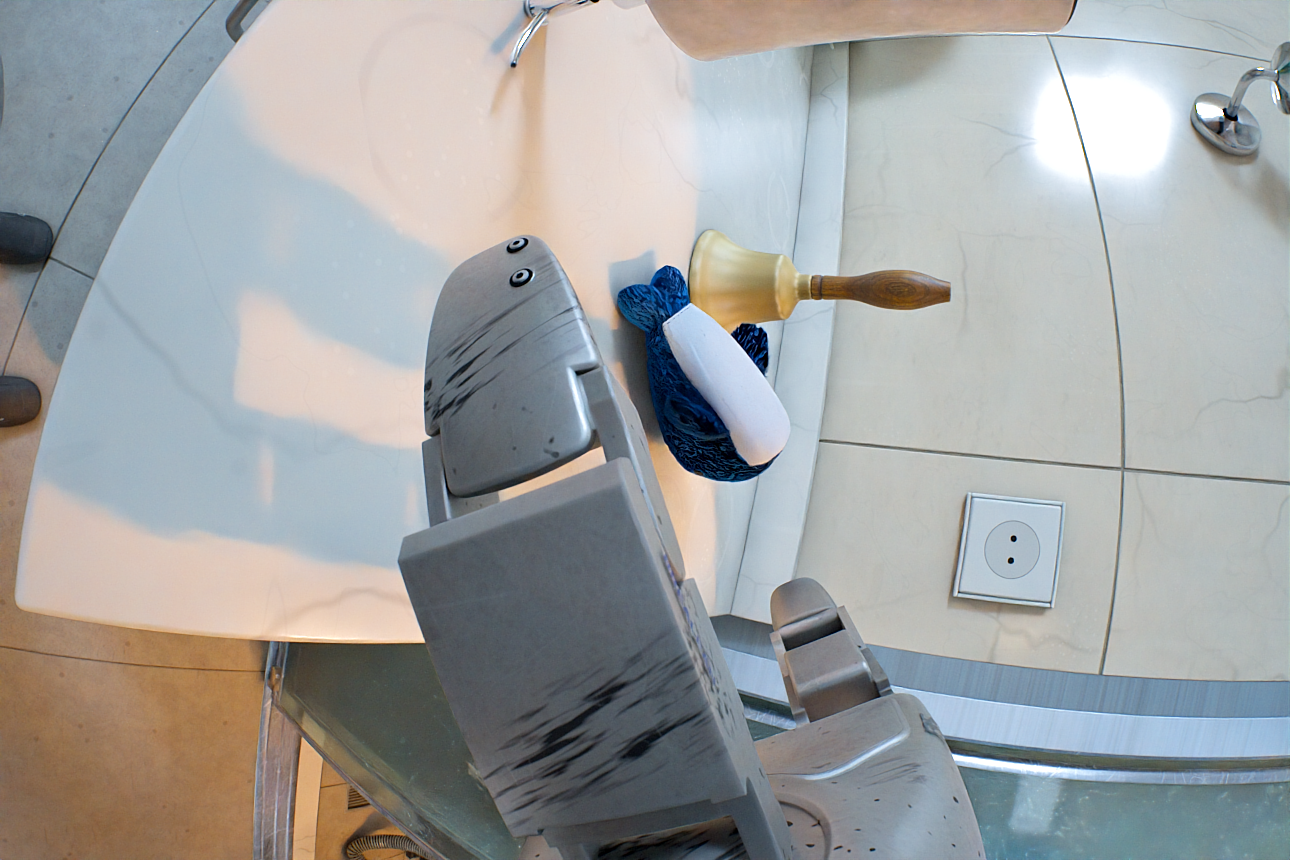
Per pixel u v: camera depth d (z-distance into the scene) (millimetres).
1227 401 310
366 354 146
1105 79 441
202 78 604
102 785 459
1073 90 460
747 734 56
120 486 84
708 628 61
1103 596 329
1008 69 509
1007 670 350
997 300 451
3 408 391
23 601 60
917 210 518
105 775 470
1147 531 325
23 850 276
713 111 348
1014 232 459
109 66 456
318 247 128
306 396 130
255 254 112
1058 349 409
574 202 226
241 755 721
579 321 65
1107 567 335
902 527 434
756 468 269
